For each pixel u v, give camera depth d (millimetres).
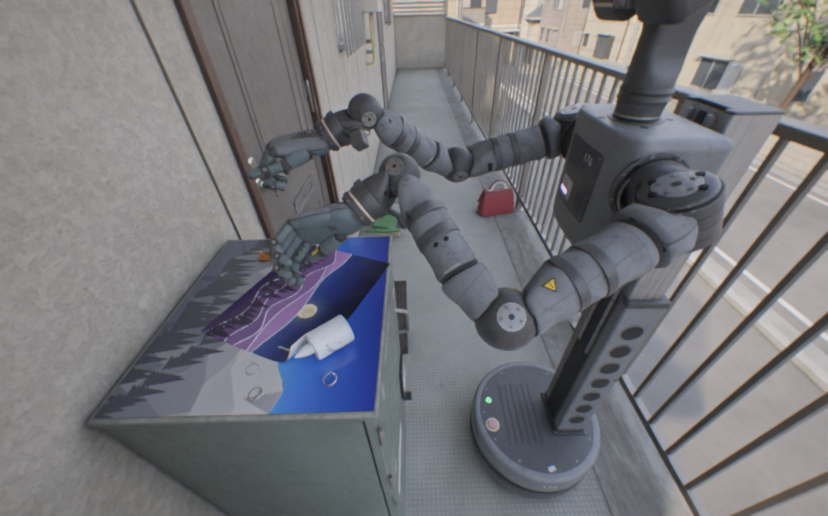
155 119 561
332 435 466
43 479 381
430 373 1541
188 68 647
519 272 2104
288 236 473
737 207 863
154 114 559
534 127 700
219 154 742
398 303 1896
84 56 442
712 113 500
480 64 4126
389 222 2614
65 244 412
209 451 494
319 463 533
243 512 706
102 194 462
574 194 594
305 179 1386
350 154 2251
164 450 489
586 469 1023
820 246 687
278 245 453
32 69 381
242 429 449
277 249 451
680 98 1008
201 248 671
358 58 2696
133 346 506
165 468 535
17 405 359
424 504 1138
